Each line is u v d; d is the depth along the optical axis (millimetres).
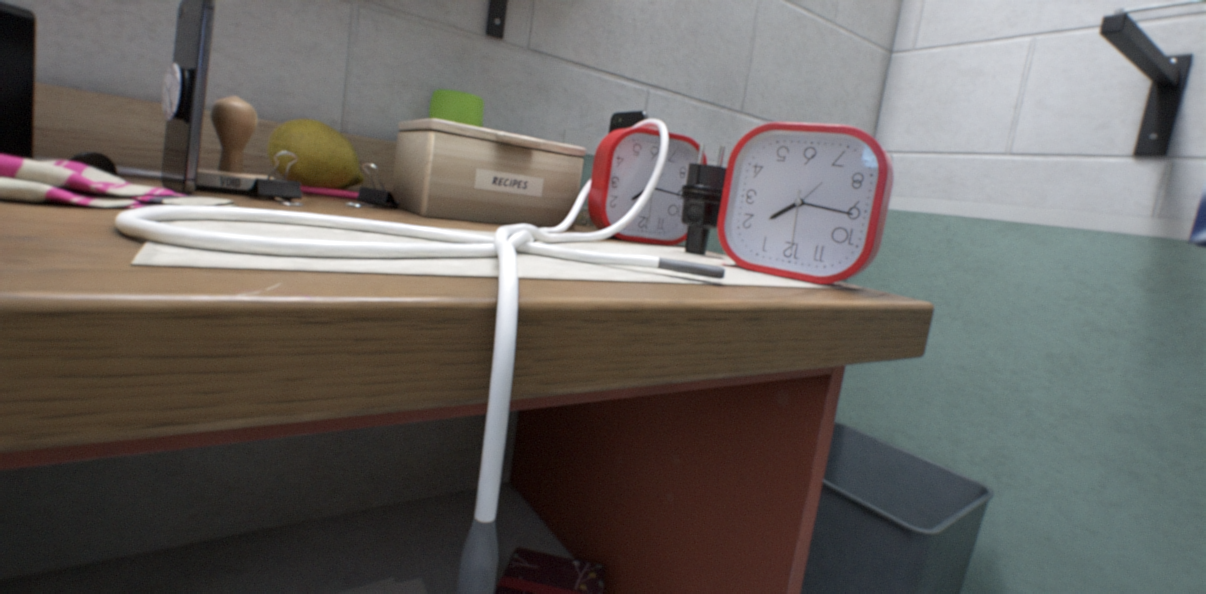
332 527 699
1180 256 869
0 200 256
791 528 449
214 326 151
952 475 1039
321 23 637
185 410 151
